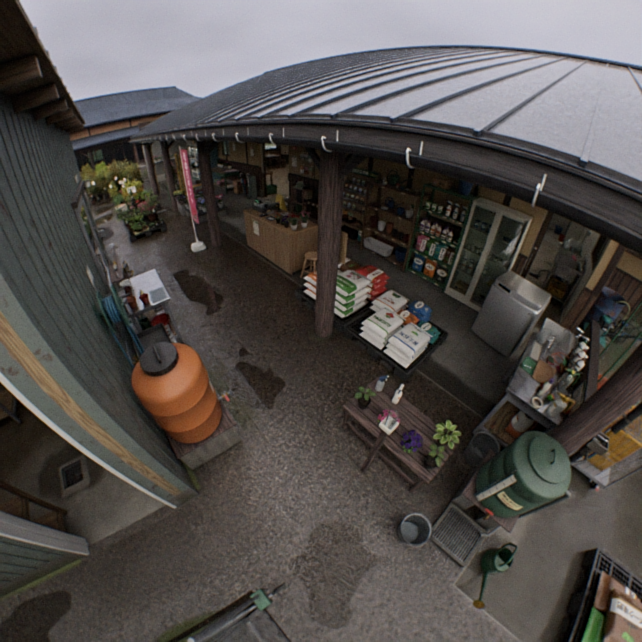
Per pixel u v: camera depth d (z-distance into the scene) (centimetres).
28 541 93.9
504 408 247.7
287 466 229.2
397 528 180.5
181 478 178.9
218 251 568.9
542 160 74.3
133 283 328.5
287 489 211.7
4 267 57.6
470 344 352.8
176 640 104.1
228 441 233.4
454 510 184.2
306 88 276.2
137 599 122.3
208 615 123.1
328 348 350.8
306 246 472.6
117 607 113.4
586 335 224.3
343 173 228.0
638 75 189.6
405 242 484.0
